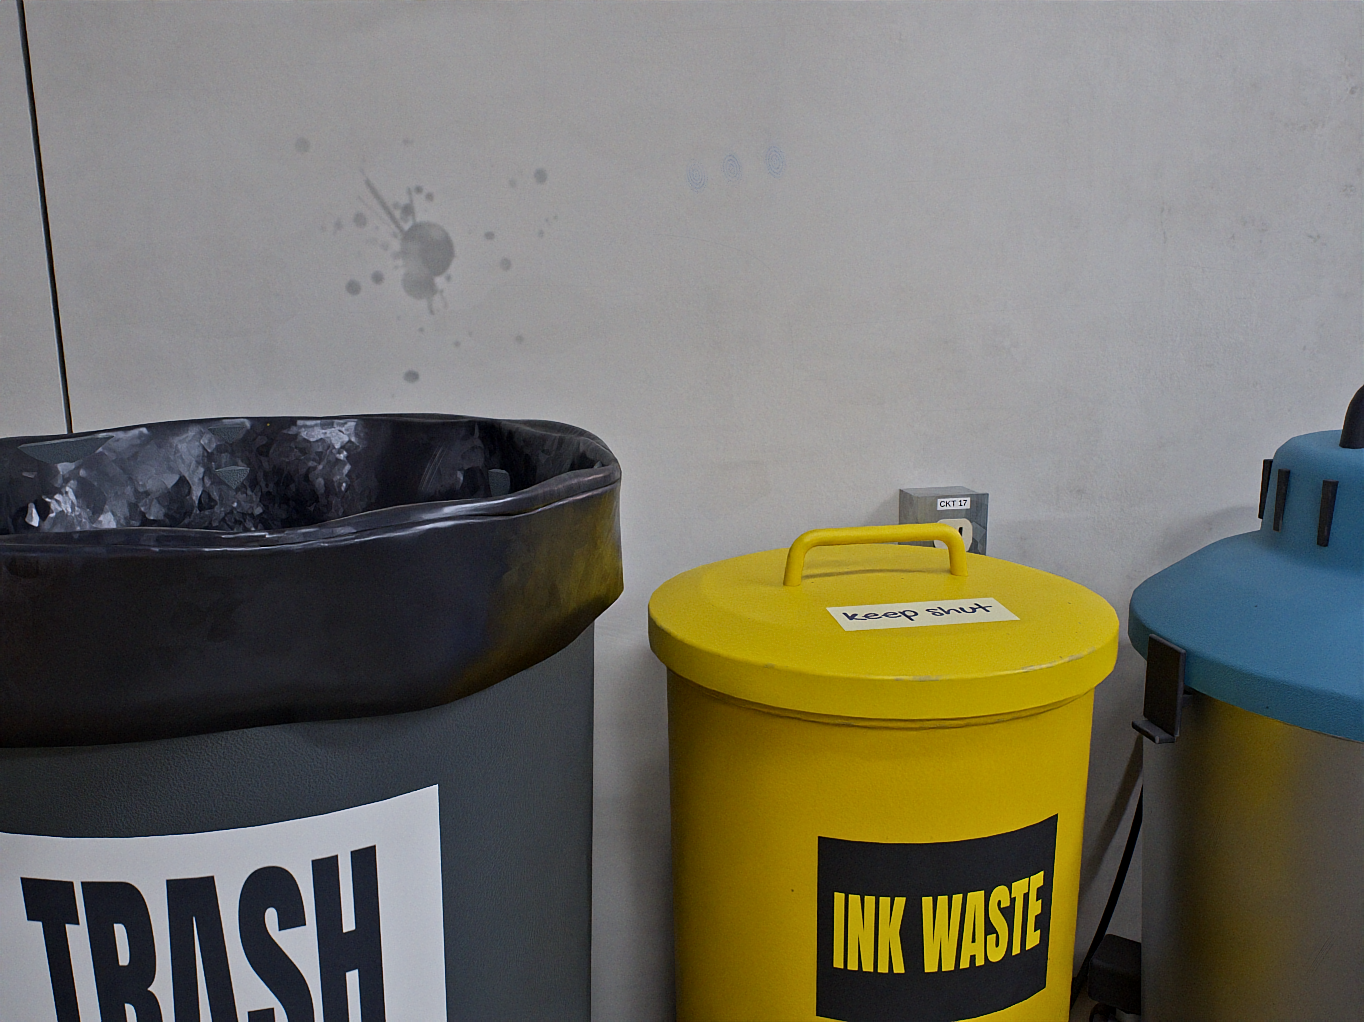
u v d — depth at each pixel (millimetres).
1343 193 1018
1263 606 774
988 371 990
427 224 884
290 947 518
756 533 980
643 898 1026
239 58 838
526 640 563
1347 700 697
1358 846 721
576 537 587
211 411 881
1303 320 1035
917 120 937
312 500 836
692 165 911
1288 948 765
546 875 616
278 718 494
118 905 499
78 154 831
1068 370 1003
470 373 911
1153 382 1020
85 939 504
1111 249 989
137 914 500
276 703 491
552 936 631
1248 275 1017
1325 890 739
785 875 701
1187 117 978
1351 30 990
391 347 896
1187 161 986
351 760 513
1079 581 1044
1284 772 745
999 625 694
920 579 783
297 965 521
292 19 840
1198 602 820
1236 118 987
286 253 870
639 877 1022
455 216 886
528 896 604
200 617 467
